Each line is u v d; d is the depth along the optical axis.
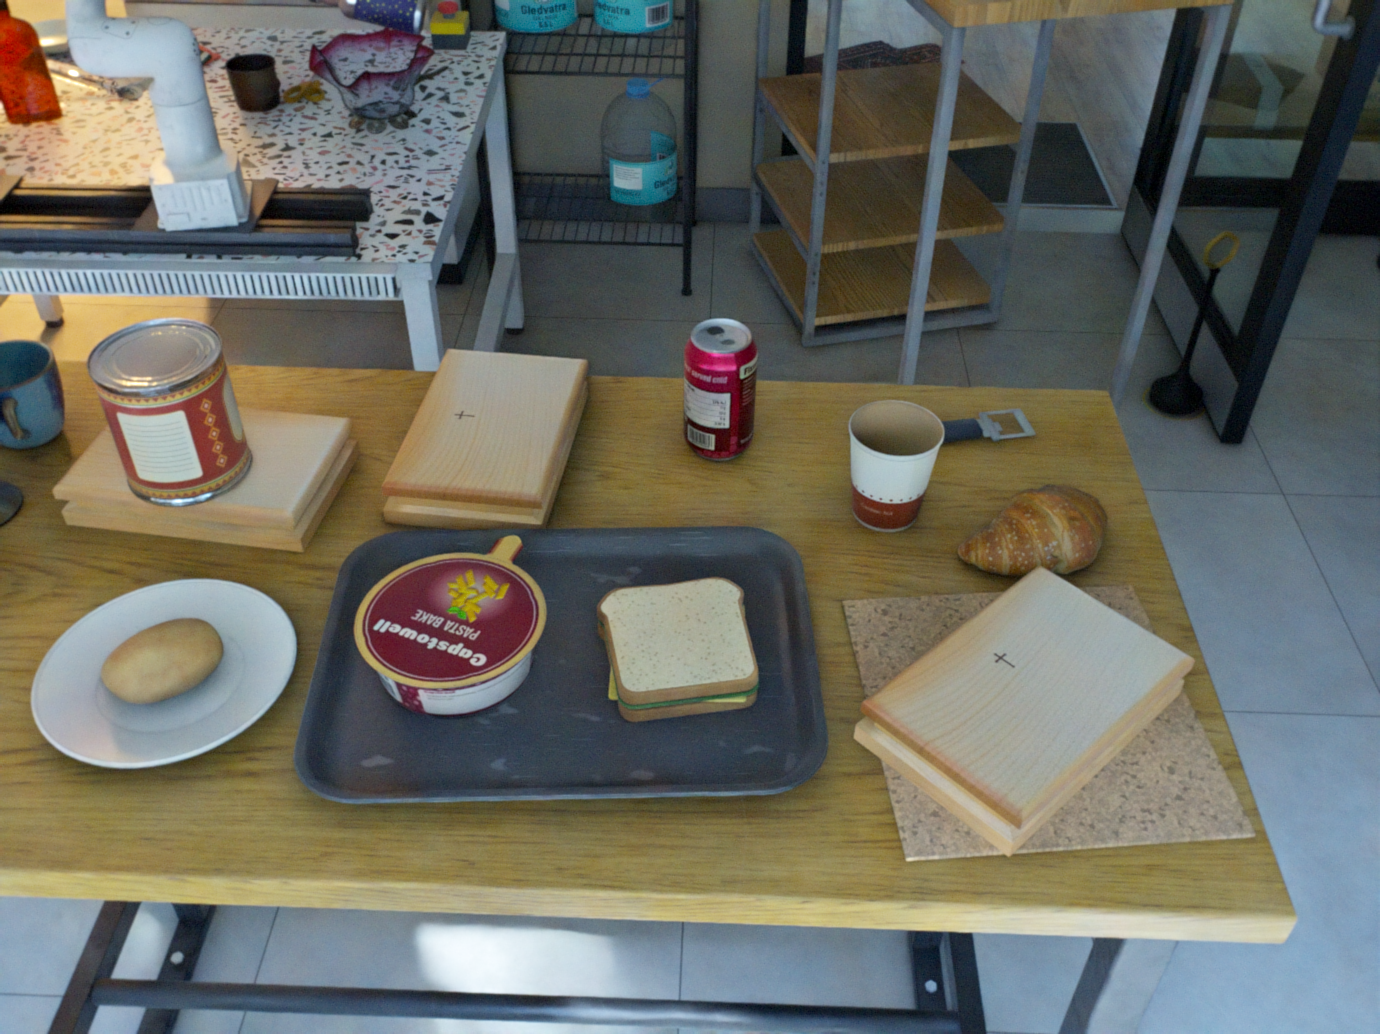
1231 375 2.735
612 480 1.180
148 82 2.439
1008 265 3.067
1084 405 1.277
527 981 1.832
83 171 2.176
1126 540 1.125
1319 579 2.482
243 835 0.884
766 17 3.004
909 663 1.008
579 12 3.182
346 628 1.019
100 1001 1.542
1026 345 3.089
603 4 2.912
